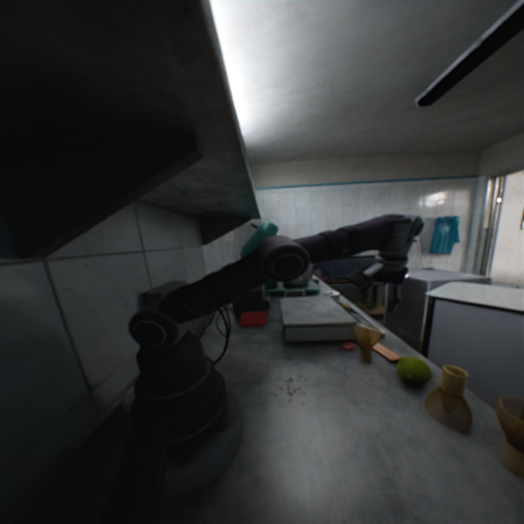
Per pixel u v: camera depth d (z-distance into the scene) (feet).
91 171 0.614
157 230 1.639
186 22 0.276
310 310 2.113
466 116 5.246
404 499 0.710
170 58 0.330
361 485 0.762
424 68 3.630
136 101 0.426
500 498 0.692
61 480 0.722
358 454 0.877
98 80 0.364
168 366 0.771
